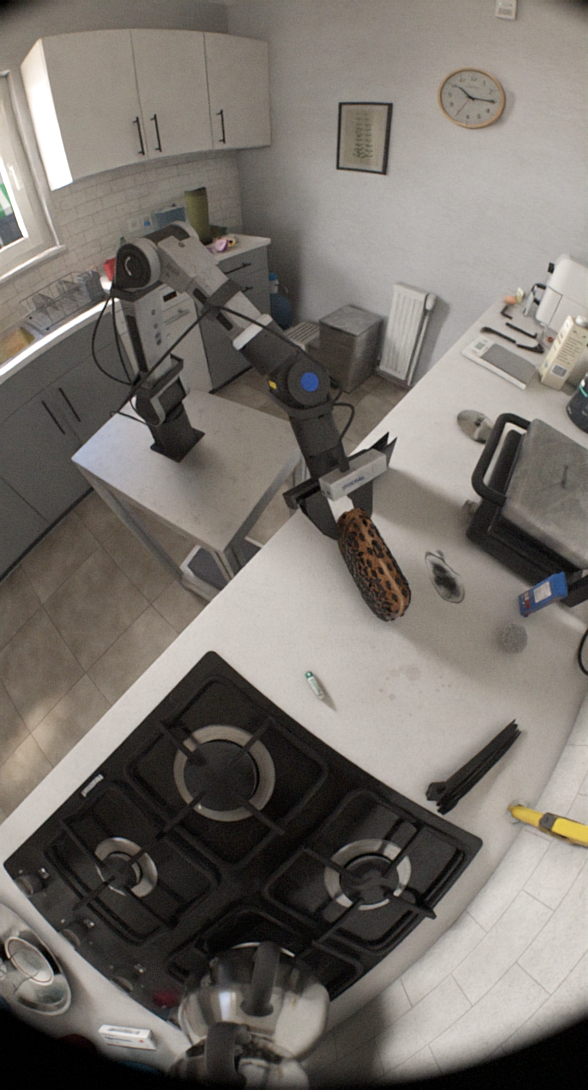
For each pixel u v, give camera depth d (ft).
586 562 1.331
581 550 1.332
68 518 5.273
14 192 2.577
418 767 1.188
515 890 0.653
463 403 2.432
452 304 4.987
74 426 4.354
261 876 0.905
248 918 0.773
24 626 4.184
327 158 4.051
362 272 5.622
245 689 1.383
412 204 4.011
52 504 4.681
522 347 2.993
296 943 0.696
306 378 1.265
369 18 1.509
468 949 0.510
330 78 2.693
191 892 0.833
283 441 2.199
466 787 1.082
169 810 1.057
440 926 0.706
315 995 0.392
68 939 0.494
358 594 1.646
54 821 0.931
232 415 2.340
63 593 4.531
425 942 0.660
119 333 4.124
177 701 1.339
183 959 0.594
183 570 4.290
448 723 1.288
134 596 4.568
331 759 1.214
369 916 0.774
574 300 2.839
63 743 3.318
